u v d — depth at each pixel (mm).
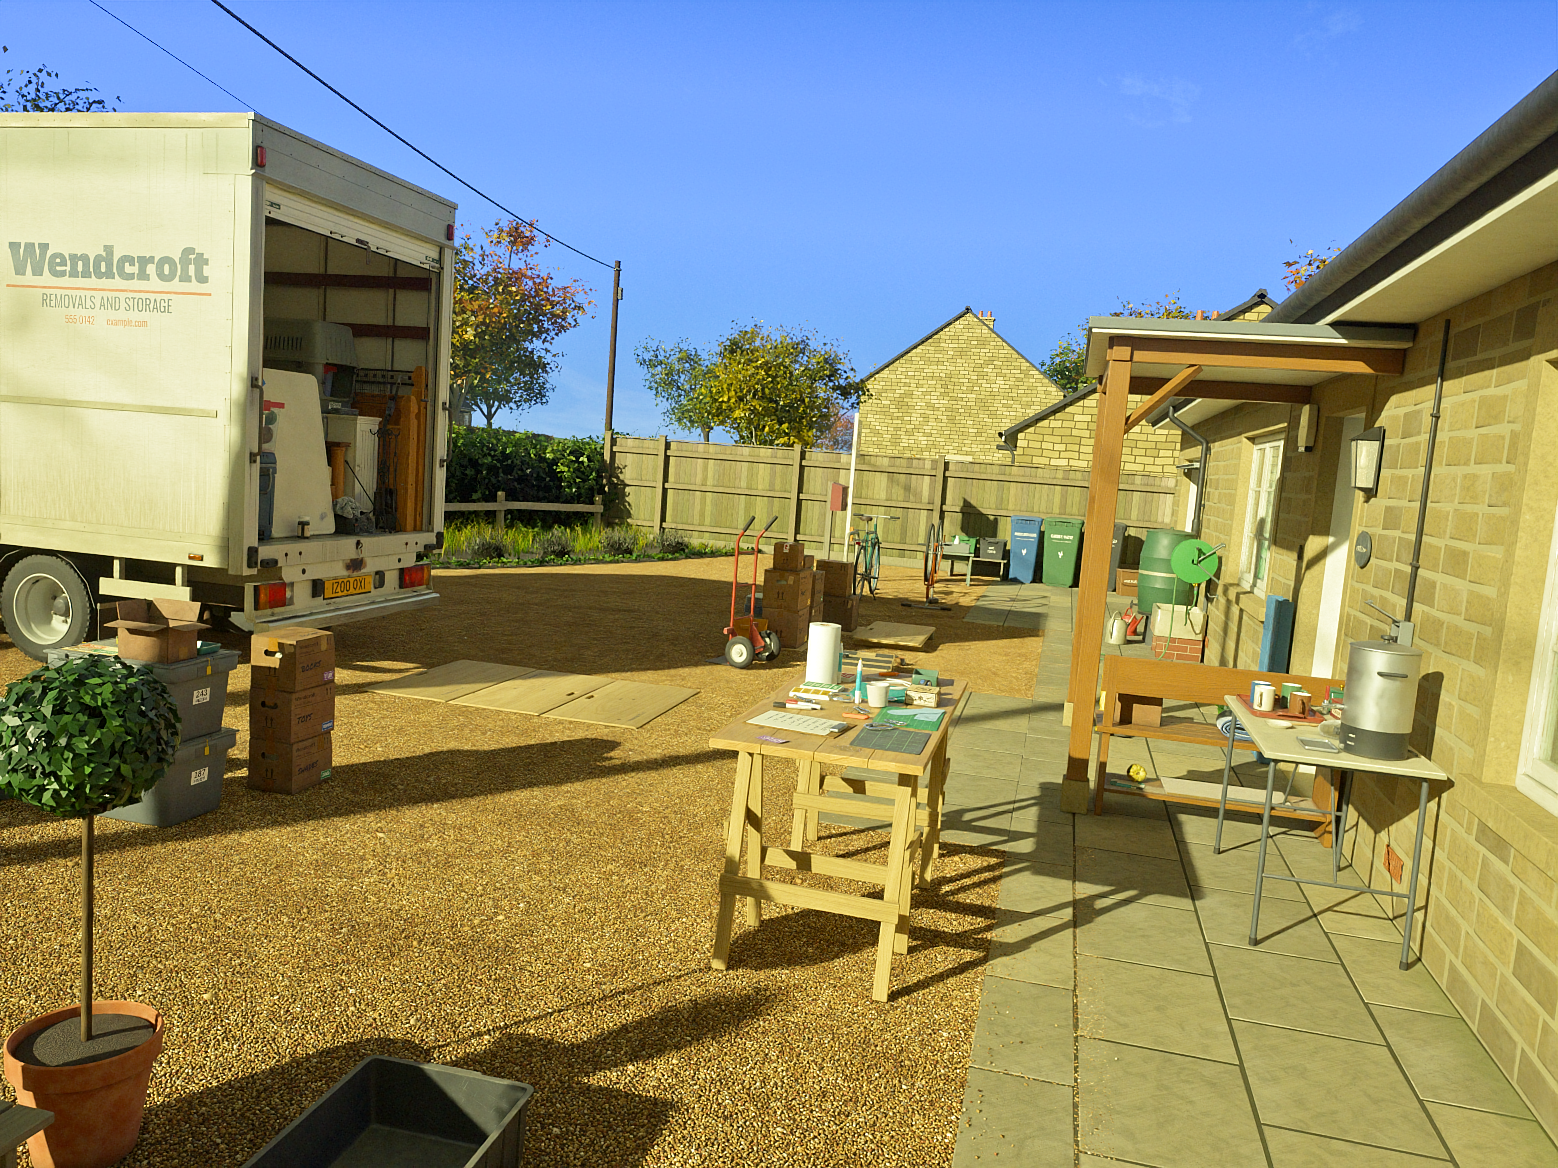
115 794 2501
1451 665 4143
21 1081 2368
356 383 8824
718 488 19655
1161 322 5243
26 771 2264
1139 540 18079
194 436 6703
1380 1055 3410
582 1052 3098
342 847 4469
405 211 7919
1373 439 5337
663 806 5293
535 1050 3093
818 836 5027
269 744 5046
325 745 5256
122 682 2377
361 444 8331
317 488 7778
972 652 10525
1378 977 3969
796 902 3591
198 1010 3171
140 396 6770
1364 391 5785
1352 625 5573
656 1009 3365
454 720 6586
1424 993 3865
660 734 6622
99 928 3624
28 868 4055
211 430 6671
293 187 6764
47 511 7013
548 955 3678
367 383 8800
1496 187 2987
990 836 5199
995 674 9441
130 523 6870
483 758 5855
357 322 8774
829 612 11135
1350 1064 3342
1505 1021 3381
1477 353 4209
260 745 5058
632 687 7795
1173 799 5558
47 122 6746
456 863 4400
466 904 4022
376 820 4818
